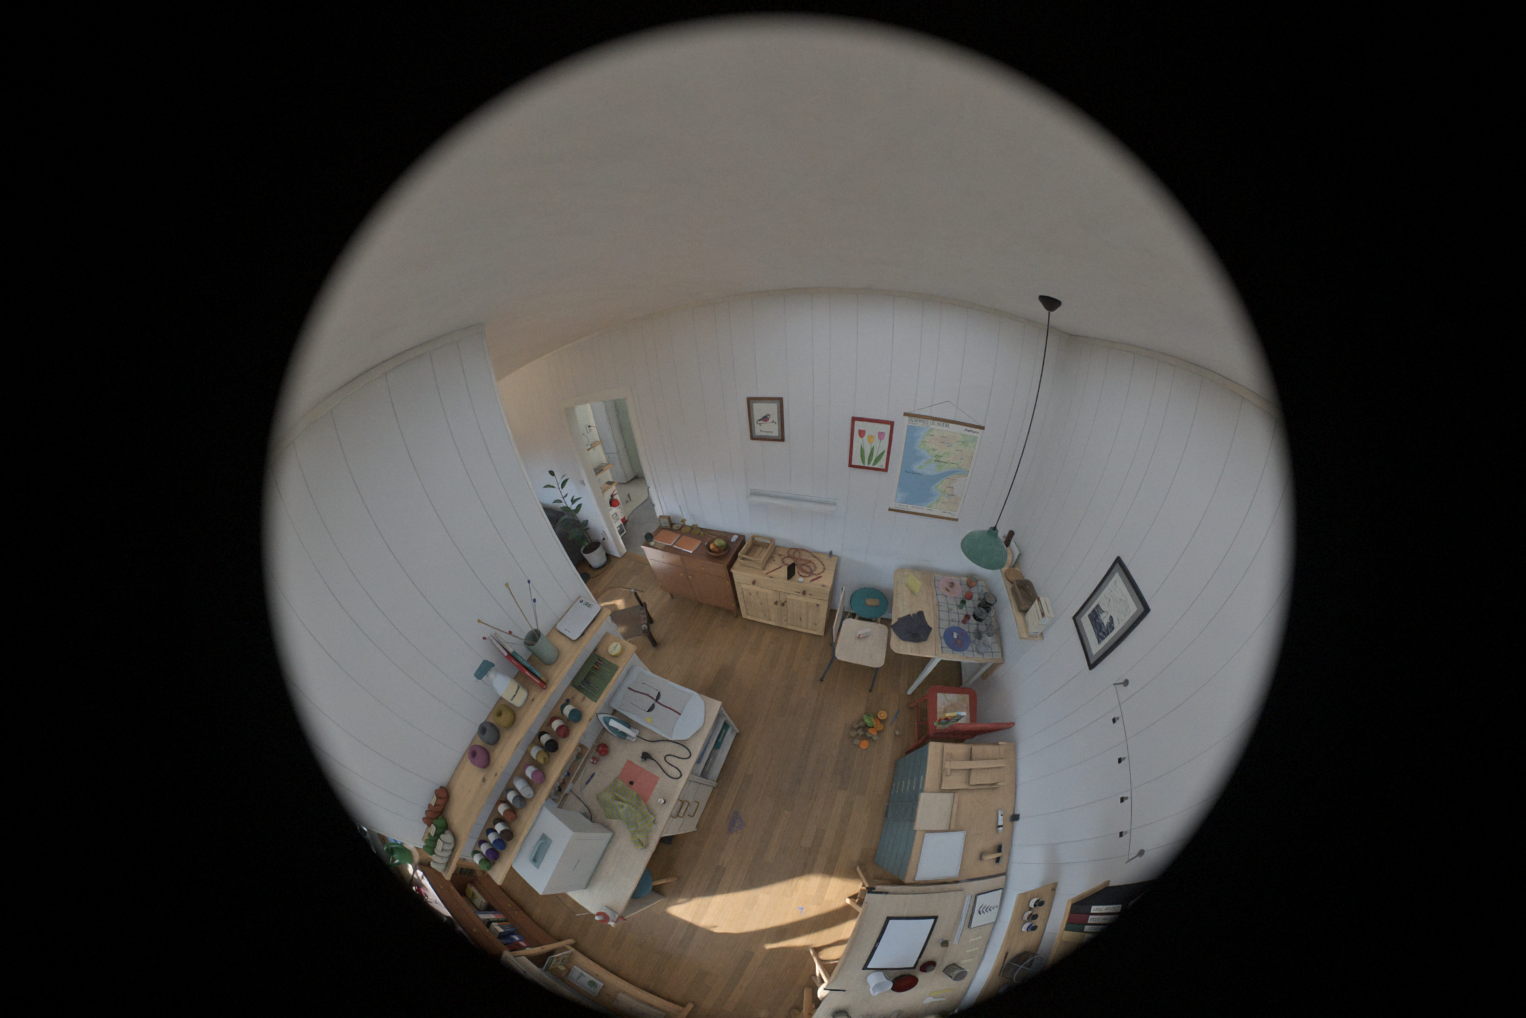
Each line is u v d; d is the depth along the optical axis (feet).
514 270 0.890
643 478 17.475
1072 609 2.992
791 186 0.827
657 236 1.286
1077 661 2.522
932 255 1.667
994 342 3.612
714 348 5.330
